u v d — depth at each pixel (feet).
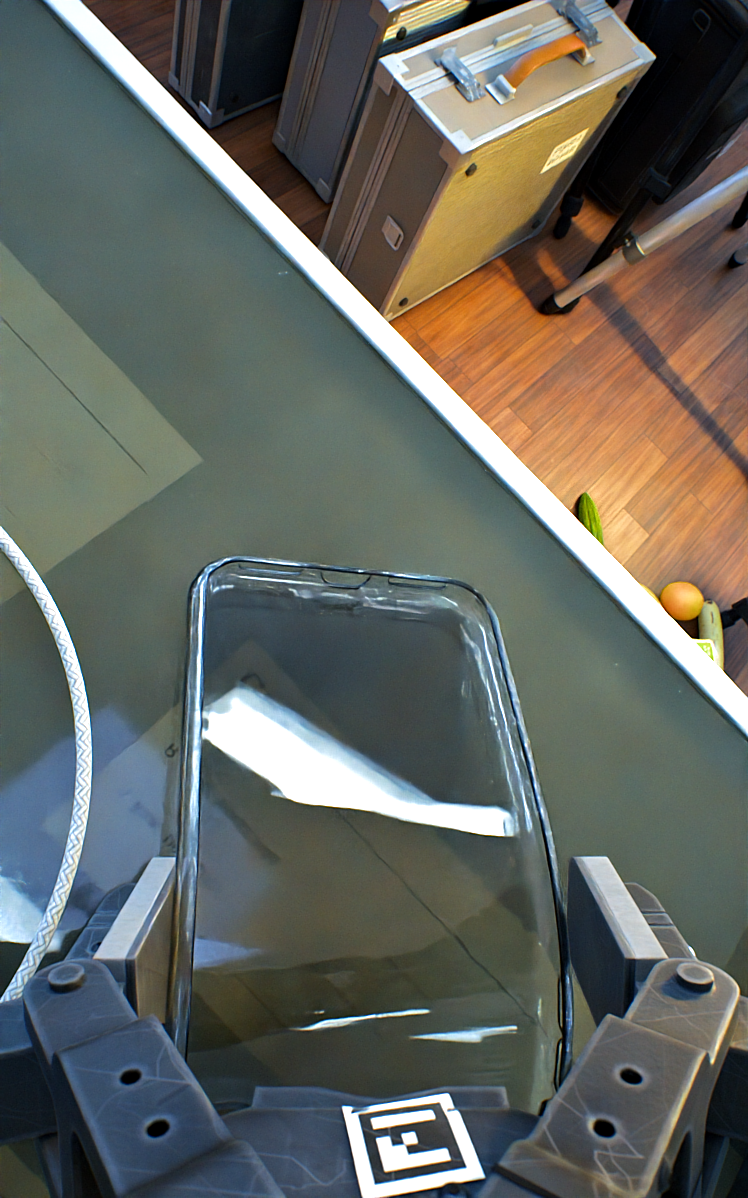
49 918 0.526
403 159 3.682
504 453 0.775
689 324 5.362
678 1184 0.313
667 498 4.825
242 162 4.650
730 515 4.935
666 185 4.353
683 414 5.084
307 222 4.656
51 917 0.527
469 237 4.353
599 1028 0.328
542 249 5.166
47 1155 0.364
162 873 0.498
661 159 4.324
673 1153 0.281
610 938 0.436
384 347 0.771
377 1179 0.279
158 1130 0.283
